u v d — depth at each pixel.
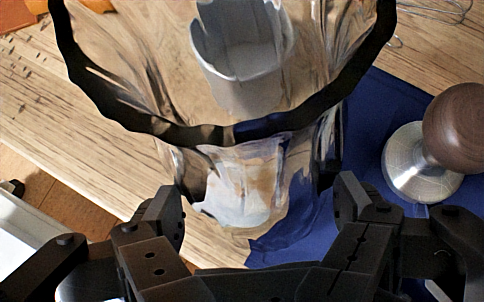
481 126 0.188
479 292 0.101
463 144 0.188
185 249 0.271
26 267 0.112
